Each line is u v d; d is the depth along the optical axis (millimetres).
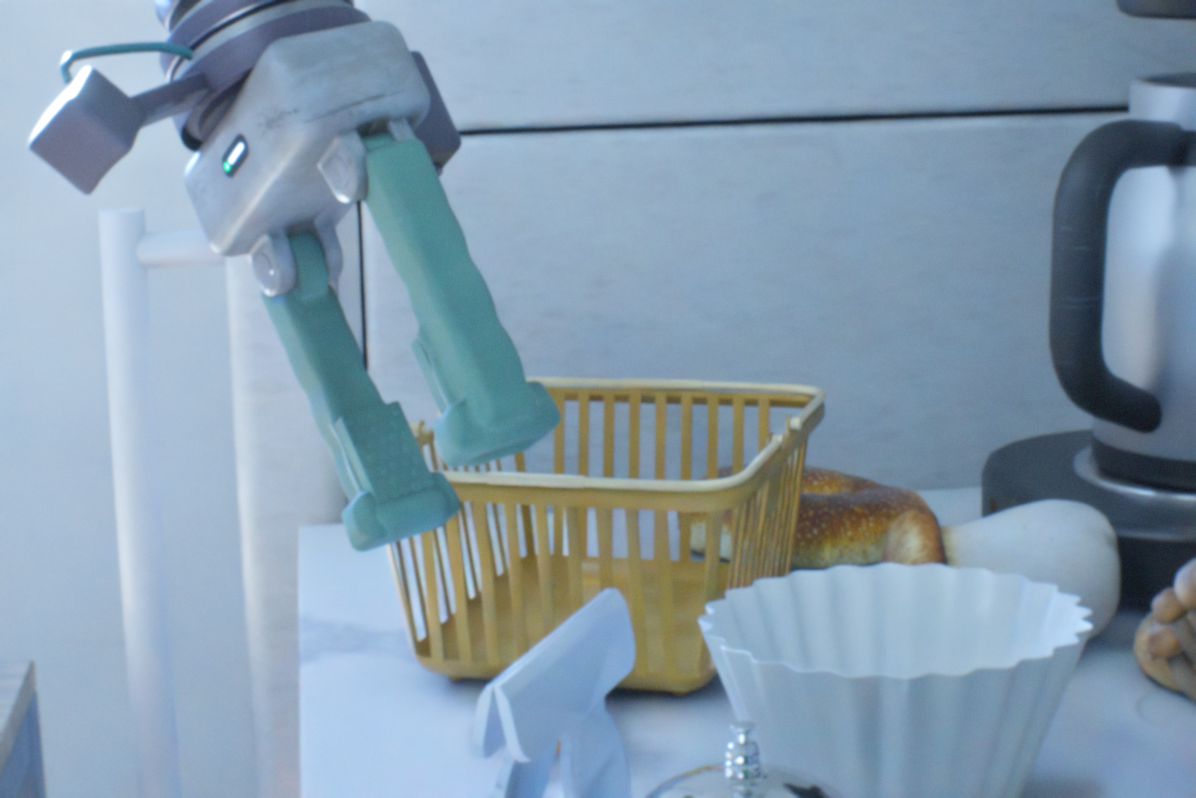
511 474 811
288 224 753
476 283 690
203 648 1884
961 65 1133
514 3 1104
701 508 794
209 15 725
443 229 693
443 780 754
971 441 1156
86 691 1877
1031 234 1147
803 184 1131
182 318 1852
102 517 1862
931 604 772
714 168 1125
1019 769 697
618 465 1136
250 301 1106
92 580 1867
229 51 717
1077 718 791
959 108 1137
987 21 1132
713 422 959
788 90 1125
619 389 970
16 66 1813
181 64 735
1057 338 907
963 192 1141
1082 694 816
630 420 968
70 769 1883
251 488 1117
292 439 1115
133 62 1824
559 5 1107
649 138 1120
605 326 1127
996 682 668
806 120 1142
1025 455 1021
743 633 752
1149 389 943
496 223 1115
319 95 700
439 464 1125
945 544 860
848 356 1143
